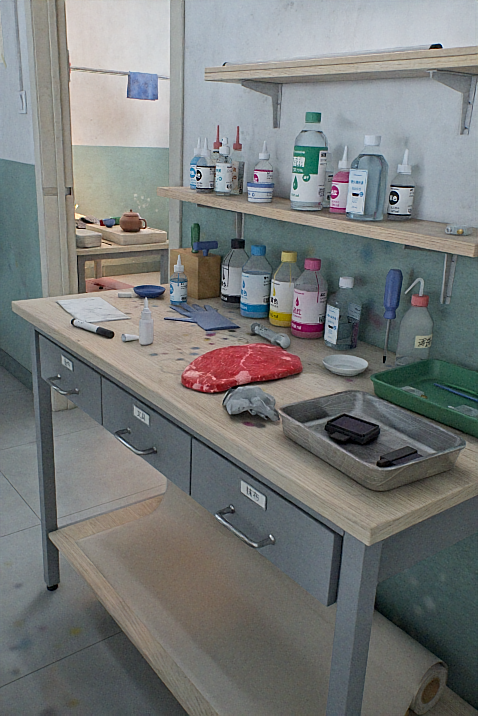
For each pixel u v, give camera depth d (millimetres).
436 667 1310
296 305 1457
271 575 1608
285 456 933
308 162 1317
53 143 2743
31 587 1936
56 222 2845
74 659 1686
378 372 1178
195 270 1749
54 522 1858
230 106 1711
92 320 1525
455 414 1030
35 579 1969
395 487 859
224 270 1668
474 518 1067
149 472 2597
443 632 1430
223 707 1322
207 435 1026
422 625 1475
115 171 5662
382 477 836
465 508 1040
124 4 5315
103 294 1776
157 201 5985
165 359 1301
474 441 1007
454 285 1262
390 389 1121
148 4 5431
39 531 2197
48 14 2590
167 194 1706
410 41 1256
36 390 1719
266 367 1229
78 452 2730
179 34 1816
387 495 845
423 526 979
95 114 5422
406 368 1219
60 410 3118
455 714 1334
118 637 1762
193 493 1146
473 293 1232
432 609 1443
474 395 1181
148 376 1209
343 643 893
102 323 1517
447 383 1220
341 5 1372
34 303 1657
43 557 1904
